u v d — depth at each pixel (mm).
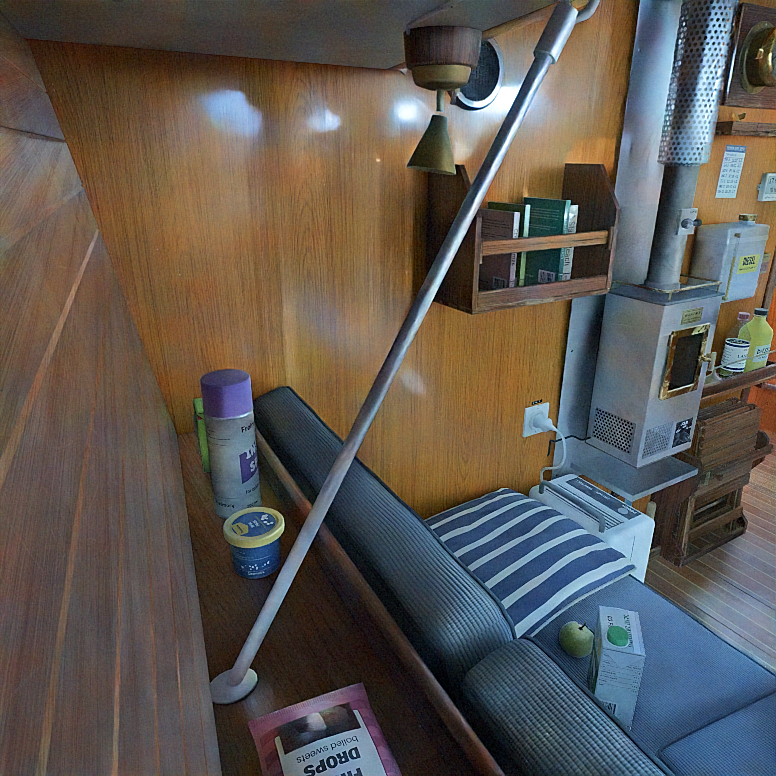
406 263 1217
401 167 1143
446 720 484
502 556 1200
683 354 1604
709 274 1660
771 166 1775
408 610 608
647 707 968
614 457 1585
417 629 586
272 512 734
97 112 862
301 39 795
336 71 1022
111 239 923
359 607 625
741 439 1975
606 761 434
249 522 715
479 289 1303
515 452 1578
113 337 654
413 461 1398
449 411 1408
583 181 1317
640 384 1472
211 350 1061
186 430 1084
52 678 205
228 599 678
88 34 768
